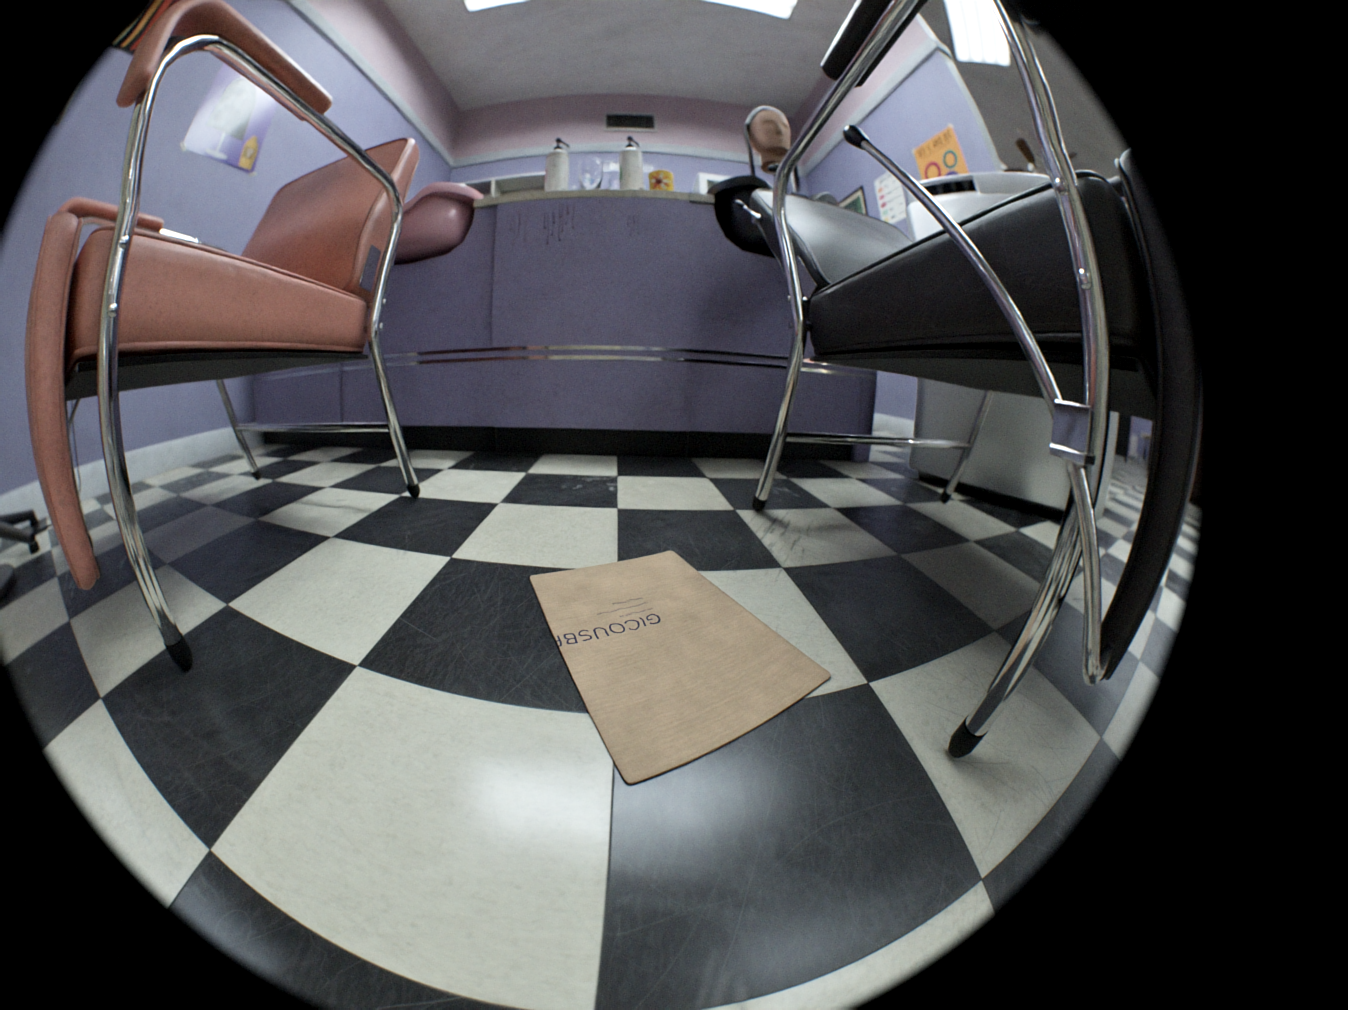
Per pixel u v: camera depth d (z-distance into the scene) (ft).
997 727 0.296
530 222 3.277
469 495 2.466
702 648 0.988
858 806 0.344
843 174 6.325
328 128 0.950
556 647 1.030
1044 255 0.242
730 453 3.668
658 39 5.473
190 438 2.795
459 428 3.867
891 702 0.596
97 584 0.495
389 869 0.268
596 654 0.986
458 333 3.601
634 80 7.477
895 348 1.008
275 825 0.244
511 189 9.180
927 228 2.004
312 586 1.176
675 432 3.678
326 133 0.970
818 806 0.389
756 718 0.684
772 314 3.286
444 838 0.378
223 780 0.266
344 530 1.744
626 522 2.052
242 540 1.407
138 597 0.634
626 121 8.394
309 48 2.282
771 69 5.713
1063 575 0.207
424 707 0.731
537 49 6.034
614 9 4.427
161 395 2.279
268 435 4.172
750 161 2.913
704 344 3.419
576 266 3.338
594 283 3.359
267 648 0.765
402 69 5.033
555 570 1.516
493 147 8.968
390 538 1.715
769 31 4.177
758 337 3.349
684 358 3.422
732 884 0.268
